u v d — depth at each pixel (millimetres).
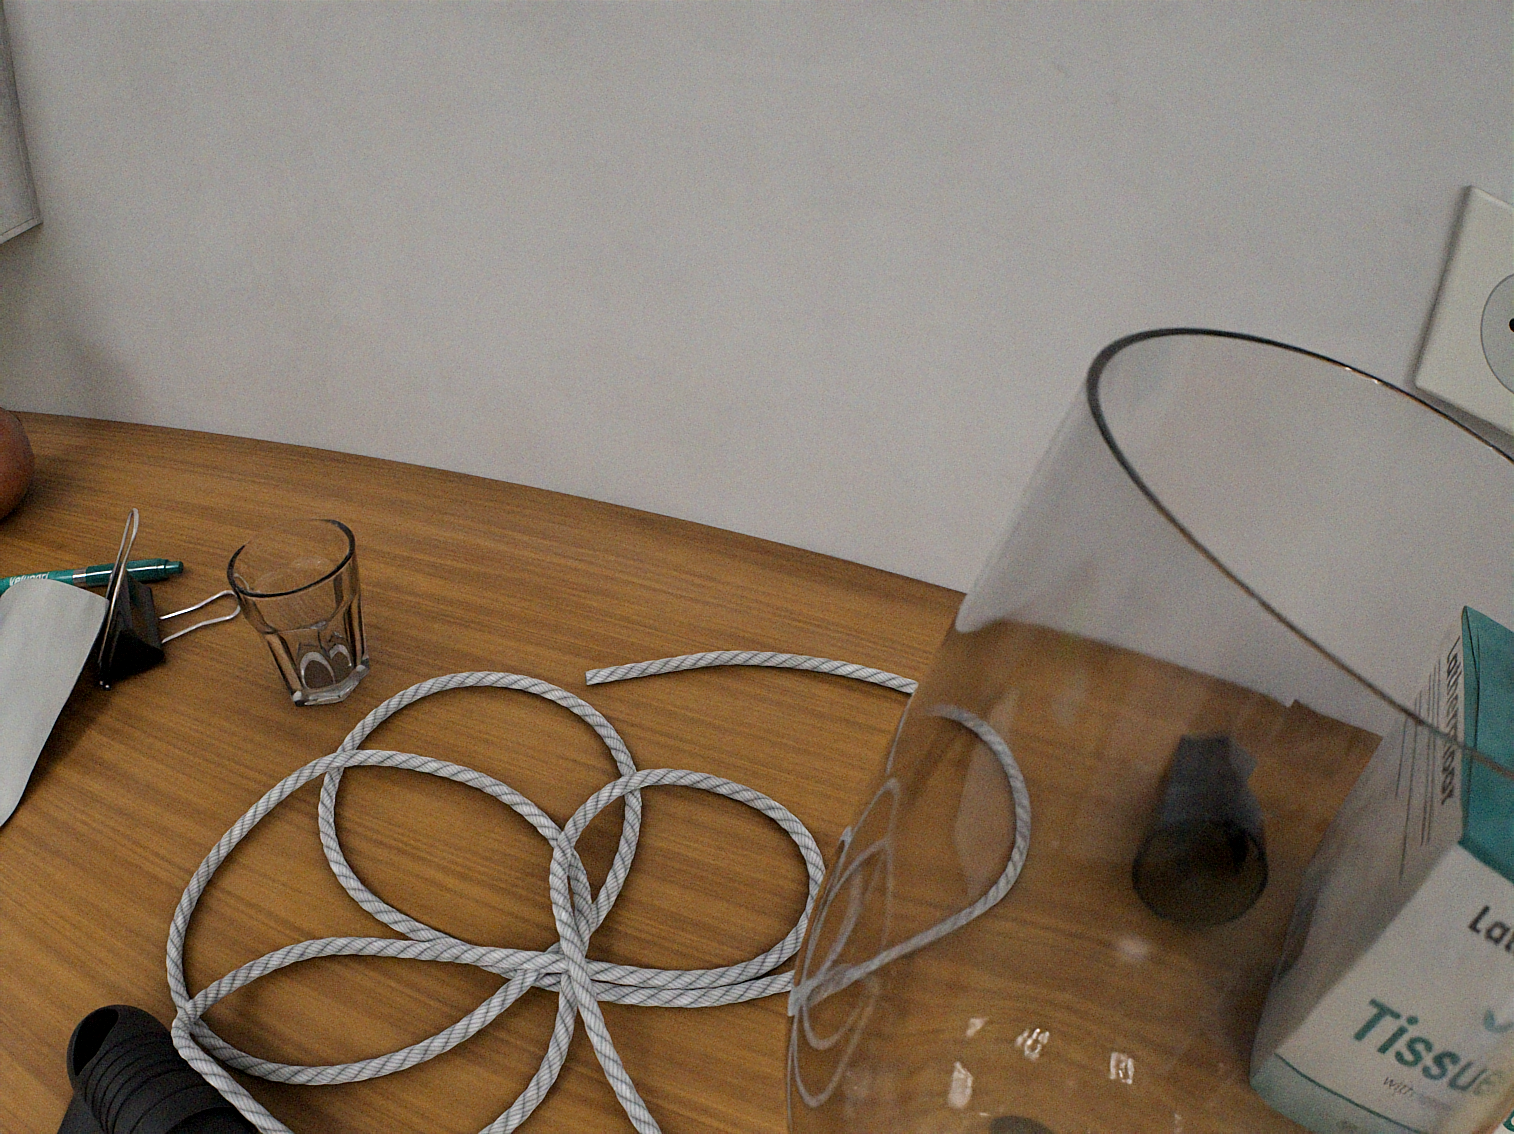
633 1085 264
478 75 321
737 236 340
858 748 349
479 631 393
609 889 301
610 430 429
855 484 399
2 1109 245
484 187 360
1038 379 332
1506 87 161
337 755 332
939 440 368
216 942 292
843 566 422
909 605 404
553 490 466
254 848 318
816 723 357
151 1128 207
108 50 350
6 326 531
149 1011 274
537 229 367
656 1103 260
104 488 491
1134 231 274
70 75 366
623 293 376
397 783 338
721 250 347
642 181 336
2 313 523
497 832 324
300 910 302
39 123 396
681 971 278
